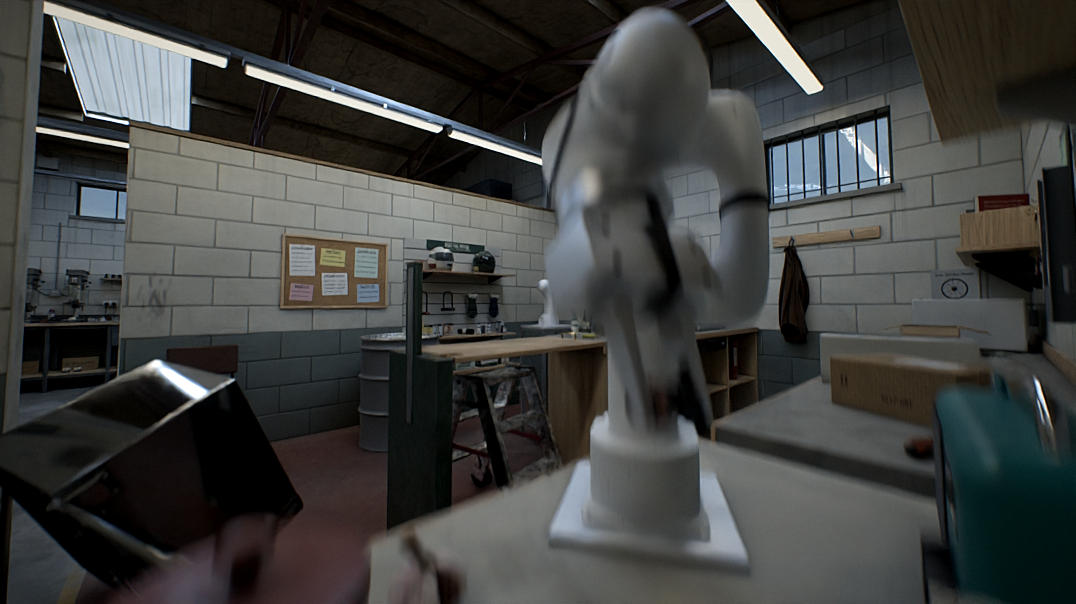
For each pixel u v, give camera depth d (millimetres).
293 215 3429
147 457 1239
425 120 3589
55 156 5617
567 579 345
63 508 1035
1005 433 260
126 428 1266
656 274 222
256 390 3210
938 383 749
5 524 1392
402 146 6589
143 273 2807
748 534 411
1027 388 253
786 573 352
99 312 5836
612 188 237
